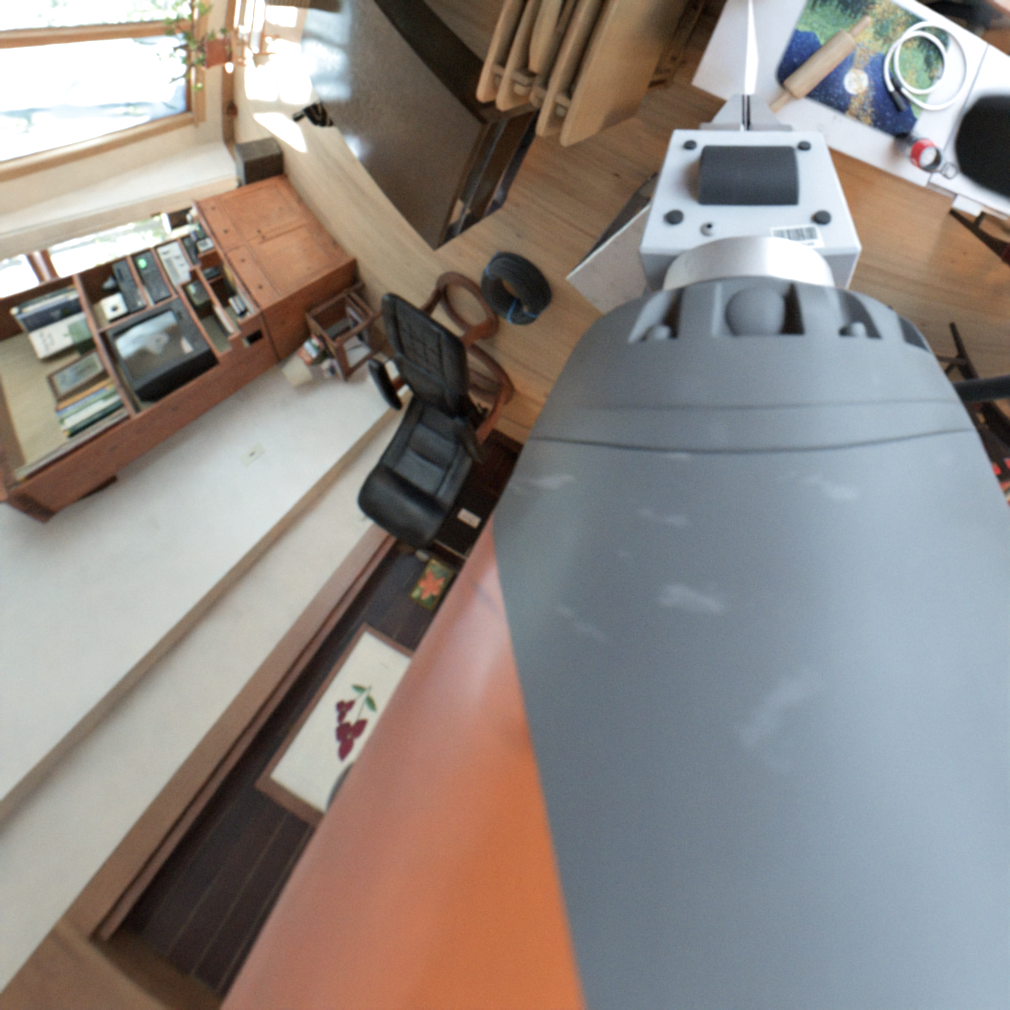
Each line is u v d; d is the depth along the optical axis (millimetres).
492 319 1350
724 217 114
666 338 52
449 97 868
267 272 813
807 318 54
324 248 1272
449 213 910
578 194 1334
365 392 1006
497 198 1339
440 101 870
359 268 1431
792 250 94
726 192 119
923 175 632
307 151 1389
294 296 876
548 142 1323
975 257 1320
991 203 634
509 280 1241
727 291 64
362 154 895
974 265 1323
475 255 1374
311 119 1146
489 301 1258
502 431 1489
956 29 614
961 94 615
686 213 115
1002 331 1347
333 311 1174
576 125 586
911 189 1305
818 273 91
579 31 564
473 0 1294
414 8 1138
